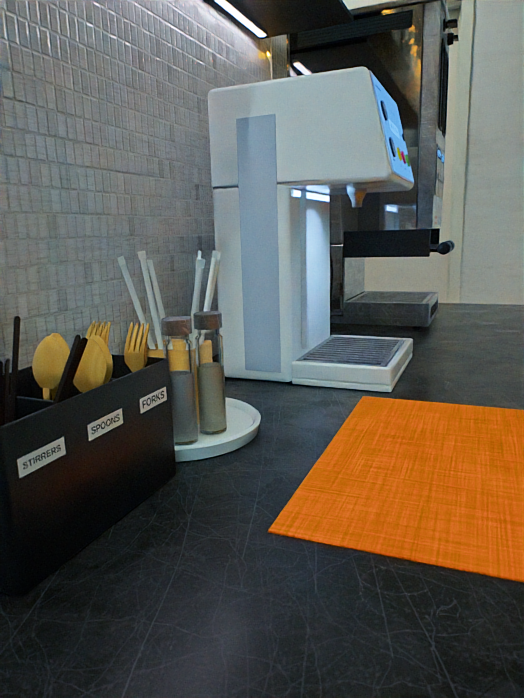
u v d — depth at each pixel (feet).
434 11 3.830
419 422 2.281
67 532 1.378
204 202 3.455
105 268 2.600
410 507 1.589
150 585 1.282
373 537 1.440
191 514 1.602
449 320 4.792
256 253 2.838
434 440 2.084
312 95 2.559
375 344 3.278
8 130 2.039
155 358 1.796
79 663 1.054
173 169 3.100
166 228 3.068
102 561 1.383
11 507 1.208
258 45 4.080
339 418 2.381
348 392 2.759
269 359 2.940
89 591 1.267
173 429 1.831
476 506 1.583
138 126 2.775
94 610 1.202
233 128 2.747
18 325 1.429
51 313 2.294
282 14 3.667
